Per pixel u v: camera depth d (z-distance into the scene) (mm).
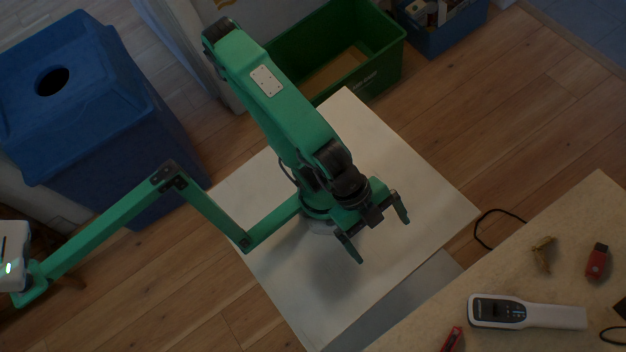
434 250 1179
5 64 1769
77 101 1600
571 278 1030
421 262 1172
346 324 1145
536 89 2216
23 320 2234
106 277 2244
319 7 2266
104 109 1631
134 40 2902
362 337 1887
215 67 960
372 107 2354
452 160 2148
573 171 2016
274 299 1206
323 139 822
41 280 785
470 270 1080
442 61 2388
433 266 1950
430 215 1219
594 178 1113
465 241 1981
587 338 976
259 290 2067
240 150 2401
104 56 1682
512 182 2049
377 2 2485
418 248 1189
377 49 2430
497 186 2054
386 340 1052
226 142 2439
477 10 2309
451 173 2122
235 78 883
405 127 2268
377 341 1054
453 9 2242
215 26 929
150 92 2034
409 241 1201
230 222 1054
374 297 1159
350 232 877
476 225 1991
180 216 2306
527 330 1004
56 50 1774
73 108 1584
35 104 1674
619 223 1059
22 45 1778
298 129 828
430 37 2241
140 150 1866
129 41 2907
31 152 1610
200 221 2272
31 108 1670
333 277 1200
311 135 822
